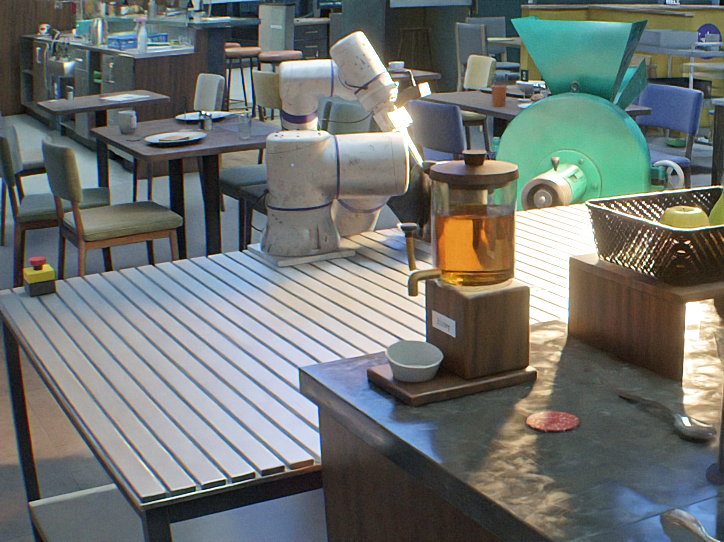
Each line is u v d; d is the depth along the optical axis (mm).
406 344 1601
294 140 2757
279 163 2774
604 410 1539
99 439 1755
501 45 10350
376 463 1547
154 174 8021
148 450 1730
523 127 3997
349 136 2860
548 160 4000
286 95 3015
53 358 2100
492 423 1481
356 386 1581
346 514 1660
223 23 8020
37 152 6254
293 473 1732
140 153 4514
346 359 1682
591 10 9741
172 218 4650
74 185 4324
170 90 7925
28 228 4793
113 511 2653
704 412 1546
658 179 4078
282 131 2862
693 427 1484
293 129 3096
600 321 1762
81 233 4414
